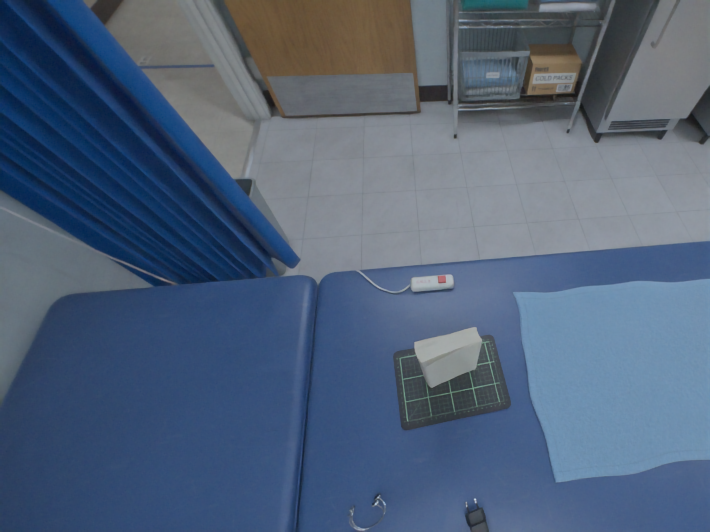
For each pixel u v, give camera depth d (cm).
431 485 58.1
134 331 68.6
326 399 64.3
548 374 68.1
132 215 80.9
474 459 60.4
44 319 69.6
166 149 72.1
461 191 176.8
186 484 56.6
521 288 77.7
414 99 197.4
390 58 176.2
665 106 178.9
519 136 200.2
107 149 64.8
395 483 58.0
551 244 162.9
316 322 72.6
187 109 197.8
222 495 56.0
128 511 54.4
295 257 114.5
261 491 56.7
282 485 57.5
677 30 145.5
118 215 79.9
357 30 163.2
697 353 71.8
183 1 145.5
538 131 203.3
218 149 183.2
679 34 147.1
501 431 62.9
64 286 79.9
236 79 174.7
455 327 72.4
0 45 49.5
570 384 67.3
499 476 59.2
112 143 62.4
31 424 59.6
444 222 166.3
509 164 188.3
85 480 56.2
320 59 172.4
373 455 59.9
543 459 60.9
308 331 71.9
